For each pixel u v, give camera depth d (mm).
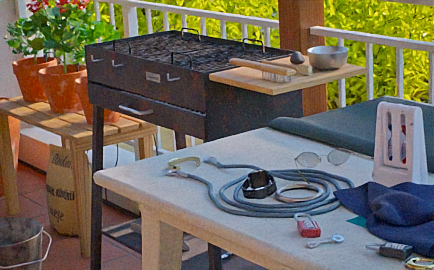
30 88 3798
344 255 1498
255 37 5801
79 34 3418
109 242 3585
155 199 1813
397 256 1464
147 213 1972
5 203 4081
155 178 1922
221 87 2508
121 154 4133
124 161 4032
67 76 3553
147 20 3637
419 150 1745
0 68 4557
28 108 3733
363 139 2013
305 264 1488
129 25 3734
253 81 2354
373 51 4159
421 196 1705
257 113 2593
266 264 1677
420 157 1750
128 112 2809
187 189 1845
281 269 1645
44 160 4419
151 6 3581
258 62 2406
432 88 2561
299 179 1845
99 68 2907
